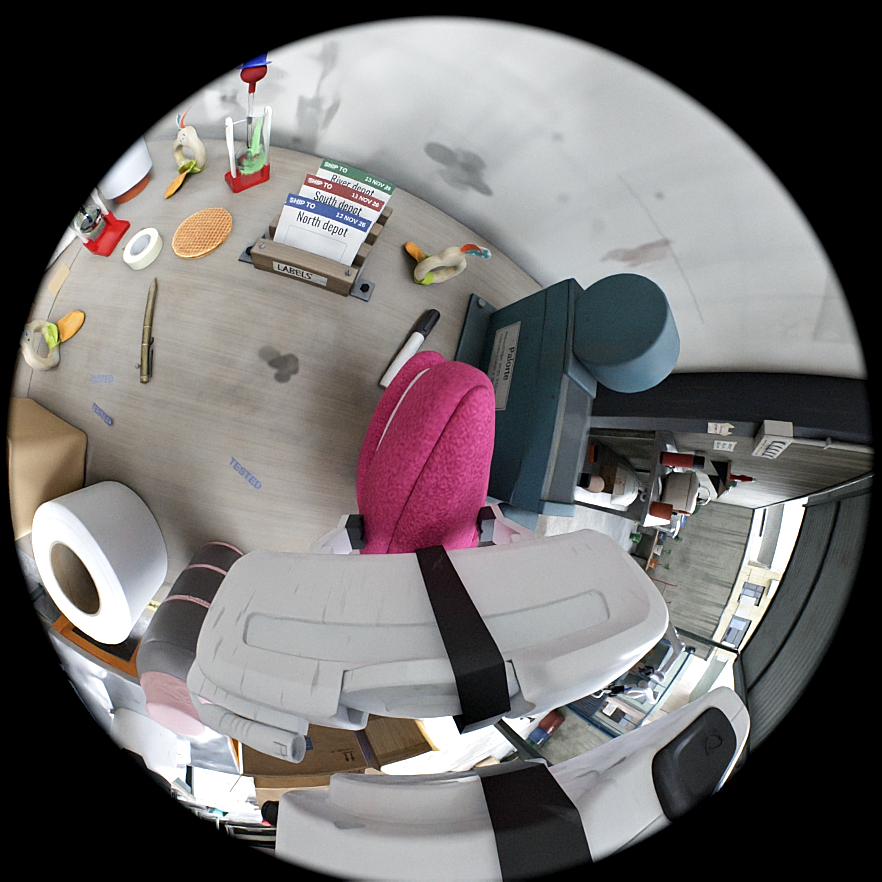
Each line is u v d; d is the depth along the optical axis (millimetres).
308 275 208
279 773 334
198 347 172
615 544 97
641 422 651
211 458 196
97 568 57
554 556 99
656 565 3244
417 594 85
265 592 77
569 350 219
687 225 144
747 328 215
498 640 67
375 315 276
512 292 391
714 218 99
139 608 90
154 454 155
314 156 173
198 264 146
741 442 631
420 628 73
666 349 149
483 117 118
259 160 108
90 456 95
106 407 108
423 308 308
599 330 192
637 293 155
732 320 232
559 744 3053
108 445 114
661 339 140
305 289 227
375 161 205
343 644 65
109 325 90
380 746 708
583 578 85
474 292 348
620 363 172
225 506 207
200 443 188
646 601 61
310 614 72
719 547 2409
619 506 1970
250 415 217
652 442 1218
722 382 381
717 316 254
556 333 236
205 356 179
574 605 76
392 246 271
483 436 111
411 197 268
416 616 76
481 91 78
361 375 278
